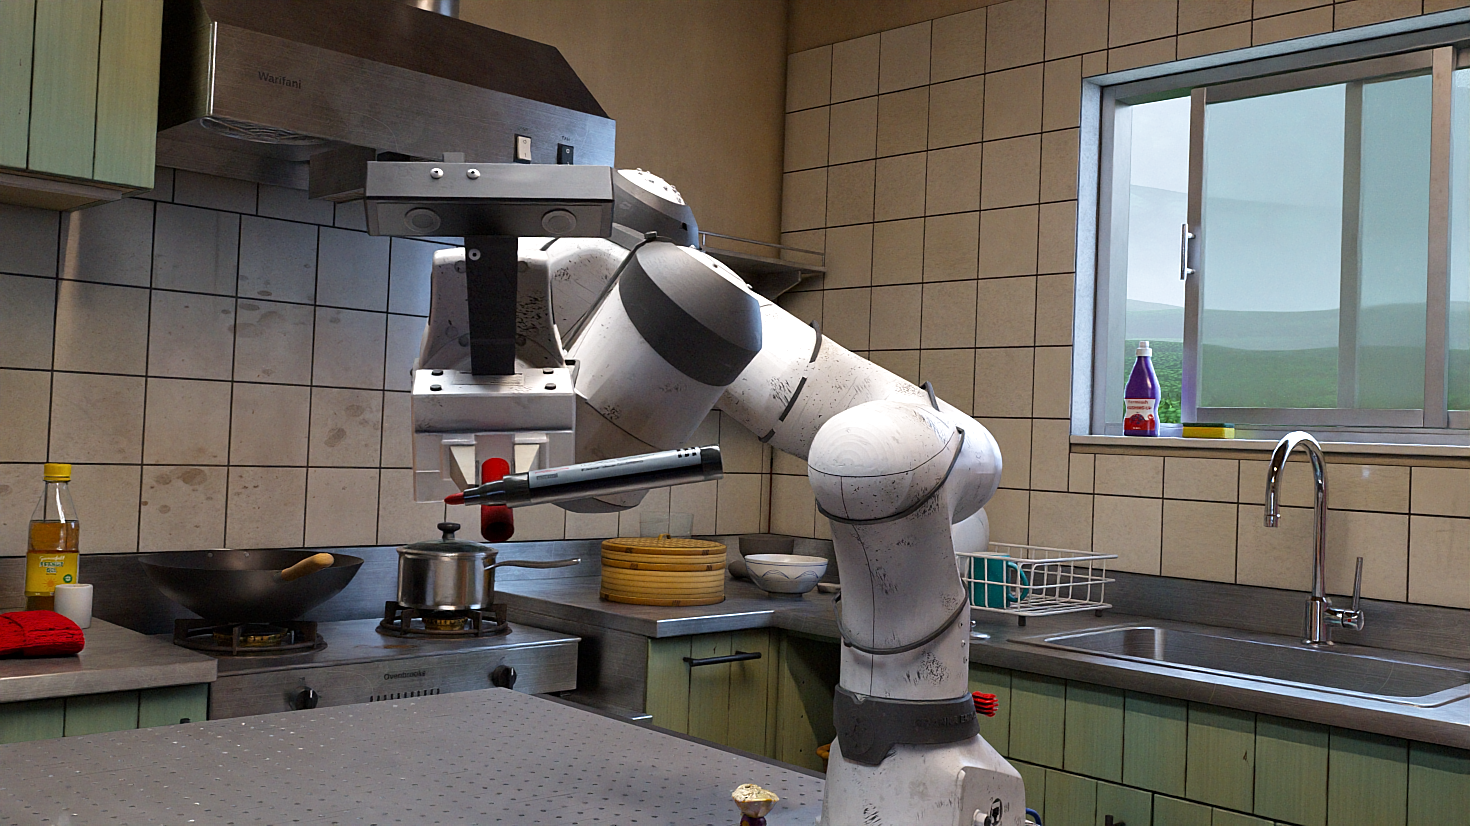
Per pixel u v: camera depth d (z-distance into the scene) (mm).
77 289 2217
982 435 1202
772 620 2490
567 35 2919
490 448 692
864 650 1127
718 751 1560
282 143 2284
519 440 681
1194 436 2574
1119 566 2665
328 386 2532
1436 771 1691
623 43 3028
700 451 635
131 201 2276
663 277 820
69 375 2210
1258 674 2306
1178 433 2677
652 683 2317
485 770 1432
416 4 2449
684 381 829
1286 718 1829
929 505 1090
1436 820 1689
